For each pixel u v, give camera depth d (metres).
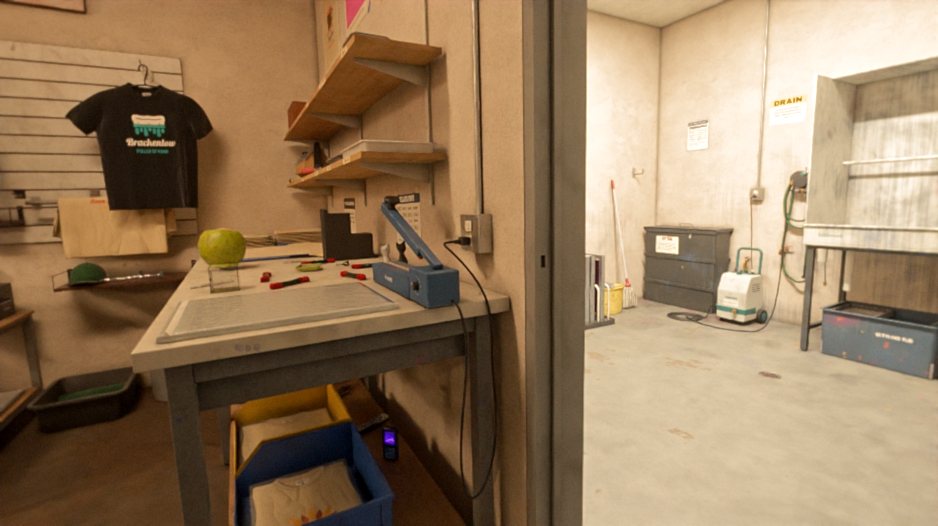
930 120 2.850
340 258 1.922
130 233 2.559
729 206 4.198
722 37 4.118
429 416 1.715
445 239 1.444
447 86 1.338
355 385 2.275
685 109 4.517
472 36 1.146
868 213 3.178
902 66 2.733
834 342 2.996
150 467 1.926
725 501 1.612
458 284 1.020
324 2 2.752
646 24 4.579
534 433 1.081
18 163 2.394
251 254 2.150
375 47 1.254
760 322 3.792
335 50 2.594
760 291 3.798
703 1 4.066
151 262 2.748
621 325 3.892
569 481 1.148
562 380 1.100
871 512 1.530
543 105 0.987
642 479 1.755
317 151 2.568
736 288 3.773
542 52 0.971
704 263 4.192
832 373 2.726
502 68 1.067
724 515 1.541
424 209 1.582
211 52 2.786
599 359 3.084
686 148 4.545
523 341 1.086
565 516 1.155
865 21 3.186
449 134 1.353
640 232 4.854
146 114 2.451
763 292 3.987
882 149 3.078
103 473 1.888
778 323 3.816
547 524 1.126
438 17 1.353
